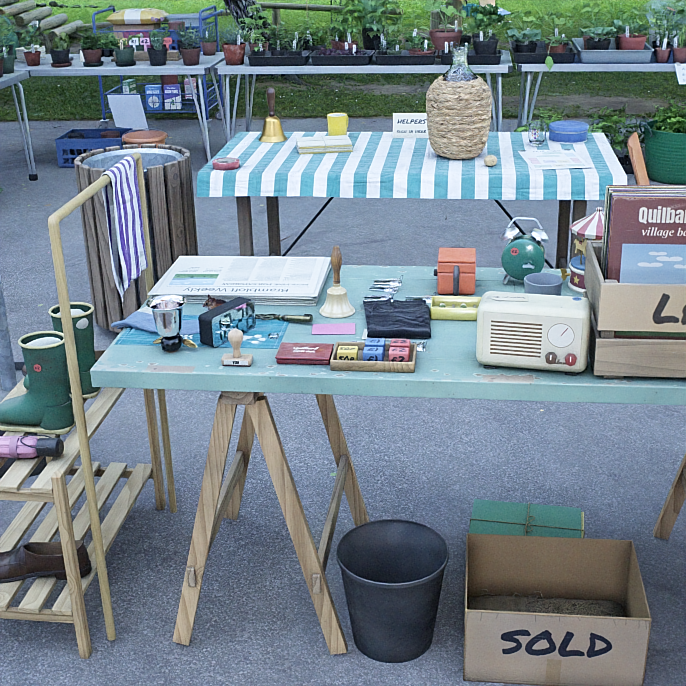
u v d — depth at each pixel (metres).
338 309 2.339
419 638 2.372
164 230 4.000
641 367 1.987
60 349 2.394
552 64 6.099
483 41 6.157
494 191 3.564
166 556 2.801
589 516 2.932
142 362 2.138
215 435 2.205
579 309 1.982
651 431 3.385
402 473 3.177
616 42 6.506
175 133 7.941
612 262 2.049
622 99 8.832
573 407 3.557
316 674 2.359
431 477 3.151
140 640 2.482
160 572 2.734
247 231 3.819
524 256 2.462
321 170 3.686
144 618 2.559
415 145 4.022
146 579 2.707
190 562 2.346
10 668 2.398
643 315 1.945
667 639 2.438
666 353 1.970
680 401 1.984
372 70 6.240
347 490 2.852
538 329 2.003
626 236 2.028
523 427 3.432
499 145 3.990
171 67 6.393
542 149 3.912
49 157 7.294
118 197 2.393
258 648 2.447
